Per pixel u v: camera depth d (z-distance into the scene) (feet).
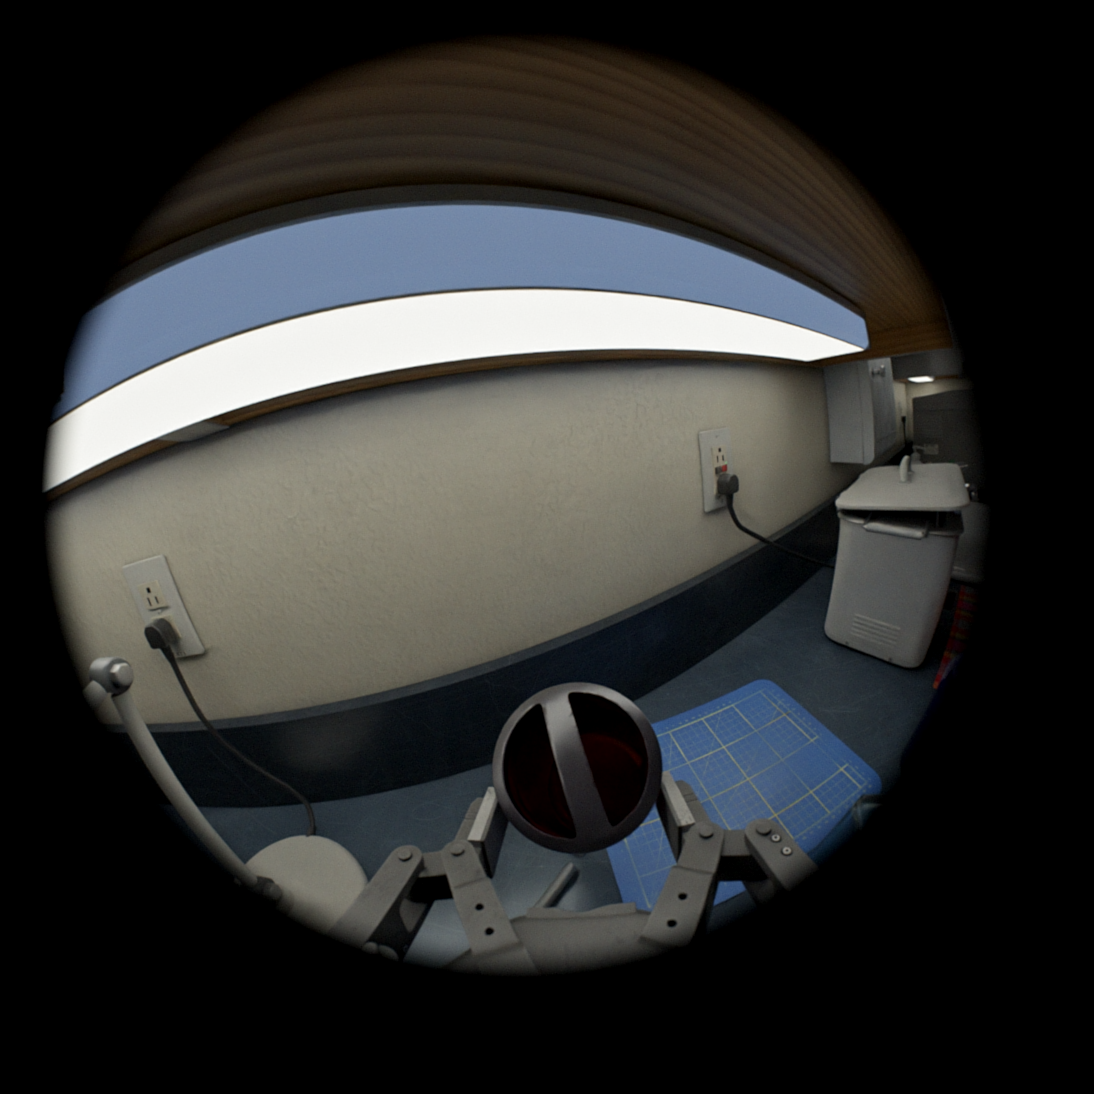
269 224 0.252
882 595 0.840
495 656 1.045
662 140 0.251
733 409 1.266
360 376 0.743
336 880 0.496
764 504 1.434
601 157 0.293
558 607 1.096
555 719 0.391
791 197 0.313
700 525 1.275
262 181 0.203
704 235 0.456
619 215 0.396
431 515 0.916
